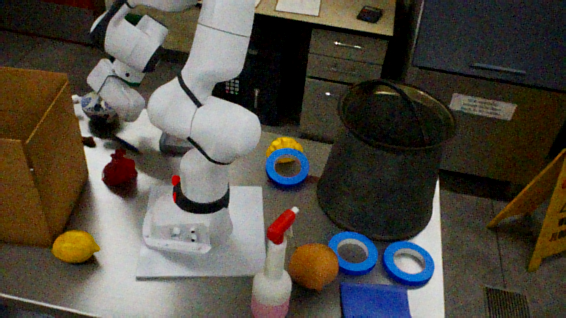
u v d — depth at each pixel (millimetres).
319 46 2761
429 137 1467
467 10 2431
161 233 1306
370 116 1513
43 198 1204
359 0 2912
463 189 2970
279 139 1645
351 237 1384
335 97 2933
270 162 1550
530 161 2715
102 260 1283
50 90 1310
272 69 3000
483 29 2431
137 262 1287
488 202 2908
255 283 1145
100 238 1332
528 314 2379
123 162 1462
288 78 3461
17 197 1187
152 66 1415
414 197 1348
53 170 1243
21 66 3489
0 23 3760
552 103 2497
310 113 3029
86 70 3522
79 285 1226
